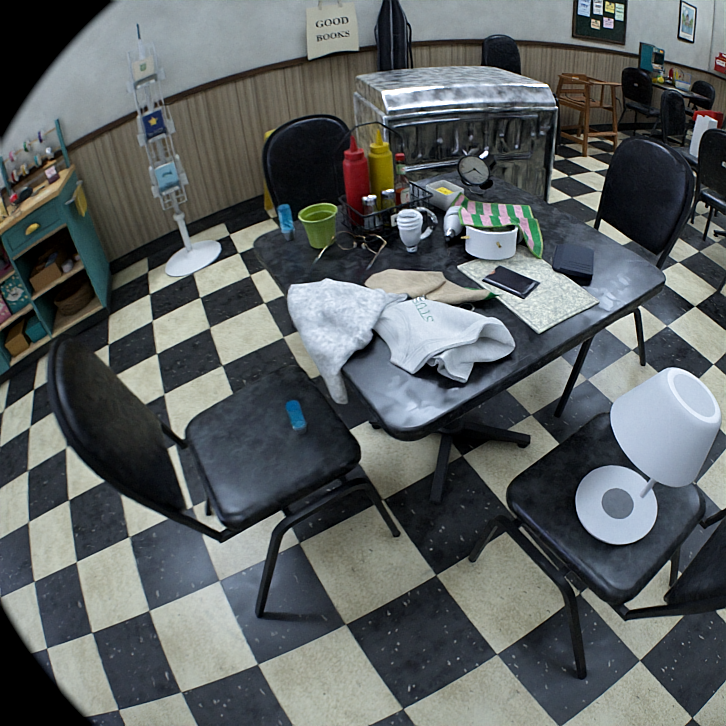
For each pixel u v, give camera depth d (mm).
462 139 1592
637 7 3135
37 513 1231
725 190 1850
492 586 1189
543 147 1720
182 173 2019
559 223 1102
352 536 1305
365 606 1150
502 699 946
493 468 1467
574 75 3298
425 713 924
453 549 1275
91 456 539
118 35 1415
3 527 1140
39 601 967
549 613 1119
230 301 2120
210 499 890
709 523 849
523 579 1199
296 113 2535
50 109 1422
